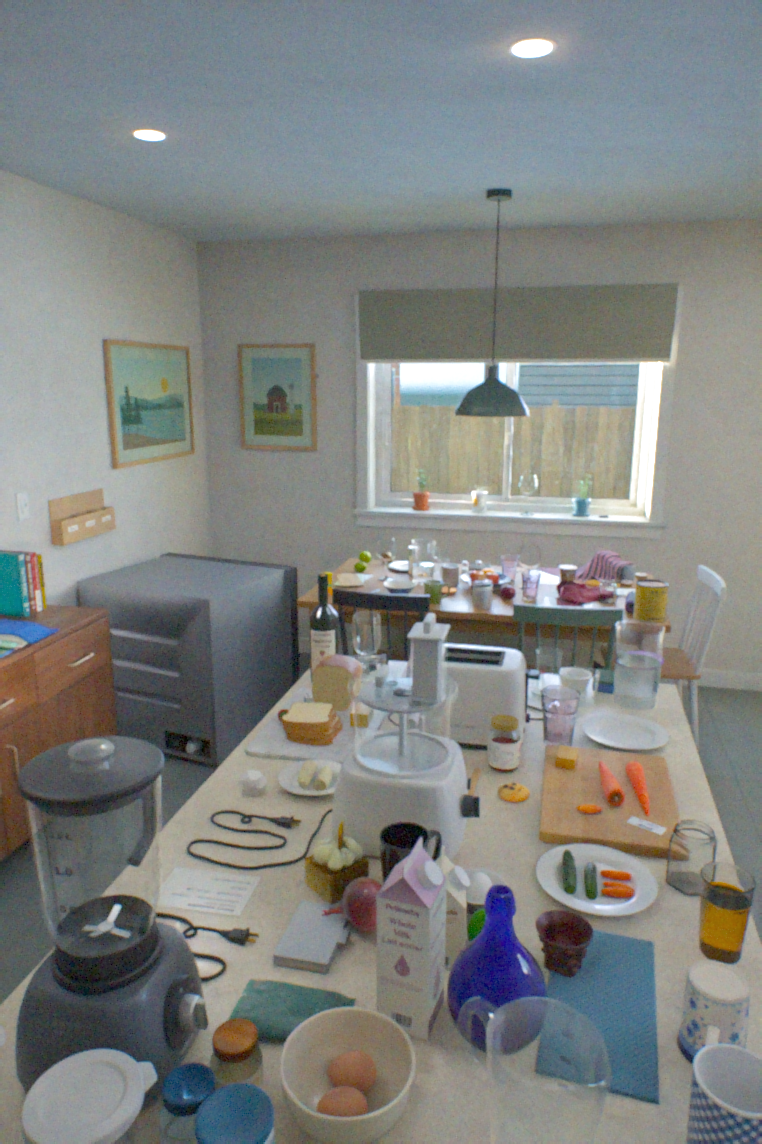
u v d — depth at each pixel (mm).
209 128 2601
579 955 1108
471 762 1731
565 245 4288
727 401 4281
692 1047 974
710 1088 868
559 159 2957
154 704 3691
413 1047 906
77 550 3751
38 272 3380
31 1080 917
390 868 1232
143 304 4201
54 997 901
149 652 3636
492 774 1679
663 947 1174
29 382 3360
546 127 2582
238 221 4135
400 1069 923
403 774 1349
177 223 4199
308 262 4616
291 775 1644
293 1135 884
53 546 3575
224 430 4966
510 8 1759
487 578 3774
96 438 3851
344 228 4314
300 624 5148
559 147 2804
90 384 3780
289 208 3813
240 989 1091
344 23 1833
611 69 2103
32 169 3134
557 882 1302
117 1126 767
